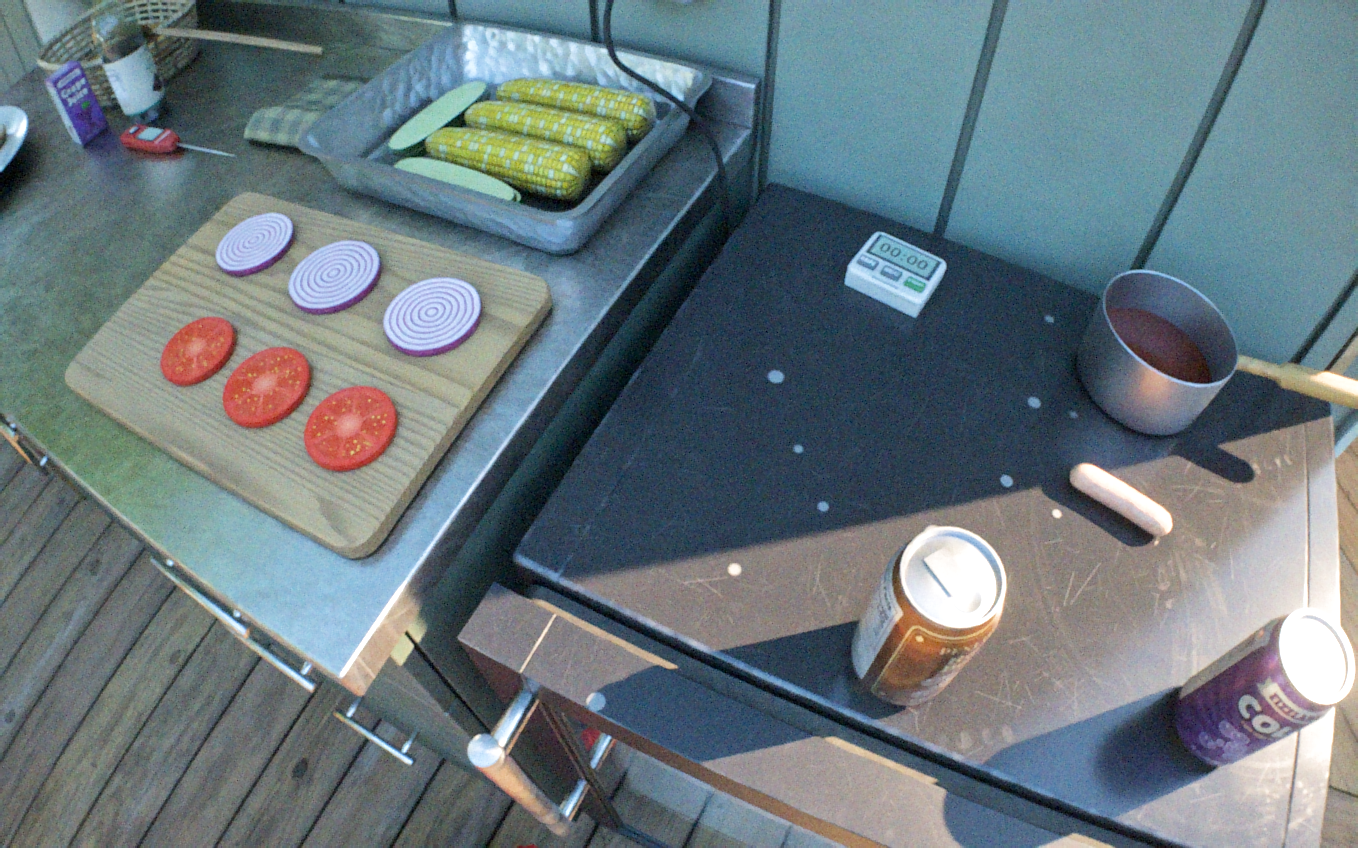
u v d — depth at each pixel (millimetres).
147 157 755
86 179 740
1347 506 1574
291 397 519
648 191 690
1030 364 619
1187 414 553
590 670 473
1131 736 443
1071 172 651
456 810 1209
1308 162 521
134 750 1211
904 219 781
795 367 610
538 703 525
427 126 725
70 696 1256
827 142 752
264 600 457
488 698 674
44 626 1334
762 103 752
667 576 507
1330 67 454
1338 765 1217
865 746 460
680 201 682
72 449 519
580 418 647
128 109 772
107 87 822
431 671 556
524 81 731
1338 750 1235
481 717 674
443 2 808
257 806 1182
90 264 648
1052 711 455
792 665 474
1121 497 525
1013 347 629
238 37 813
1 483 1536
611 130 667
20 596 1369
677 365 609
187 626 1367
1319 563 512
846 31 650
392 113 734
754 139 771
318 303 572
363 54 863
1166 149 587
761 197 733
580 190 663
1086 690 462
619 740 492
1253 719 366
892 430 577
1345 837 1130
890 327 637
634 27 740
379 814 1195
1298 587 501
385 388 534
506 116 694
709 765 441
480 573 575
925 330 637
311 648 441
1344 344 626
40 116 855
